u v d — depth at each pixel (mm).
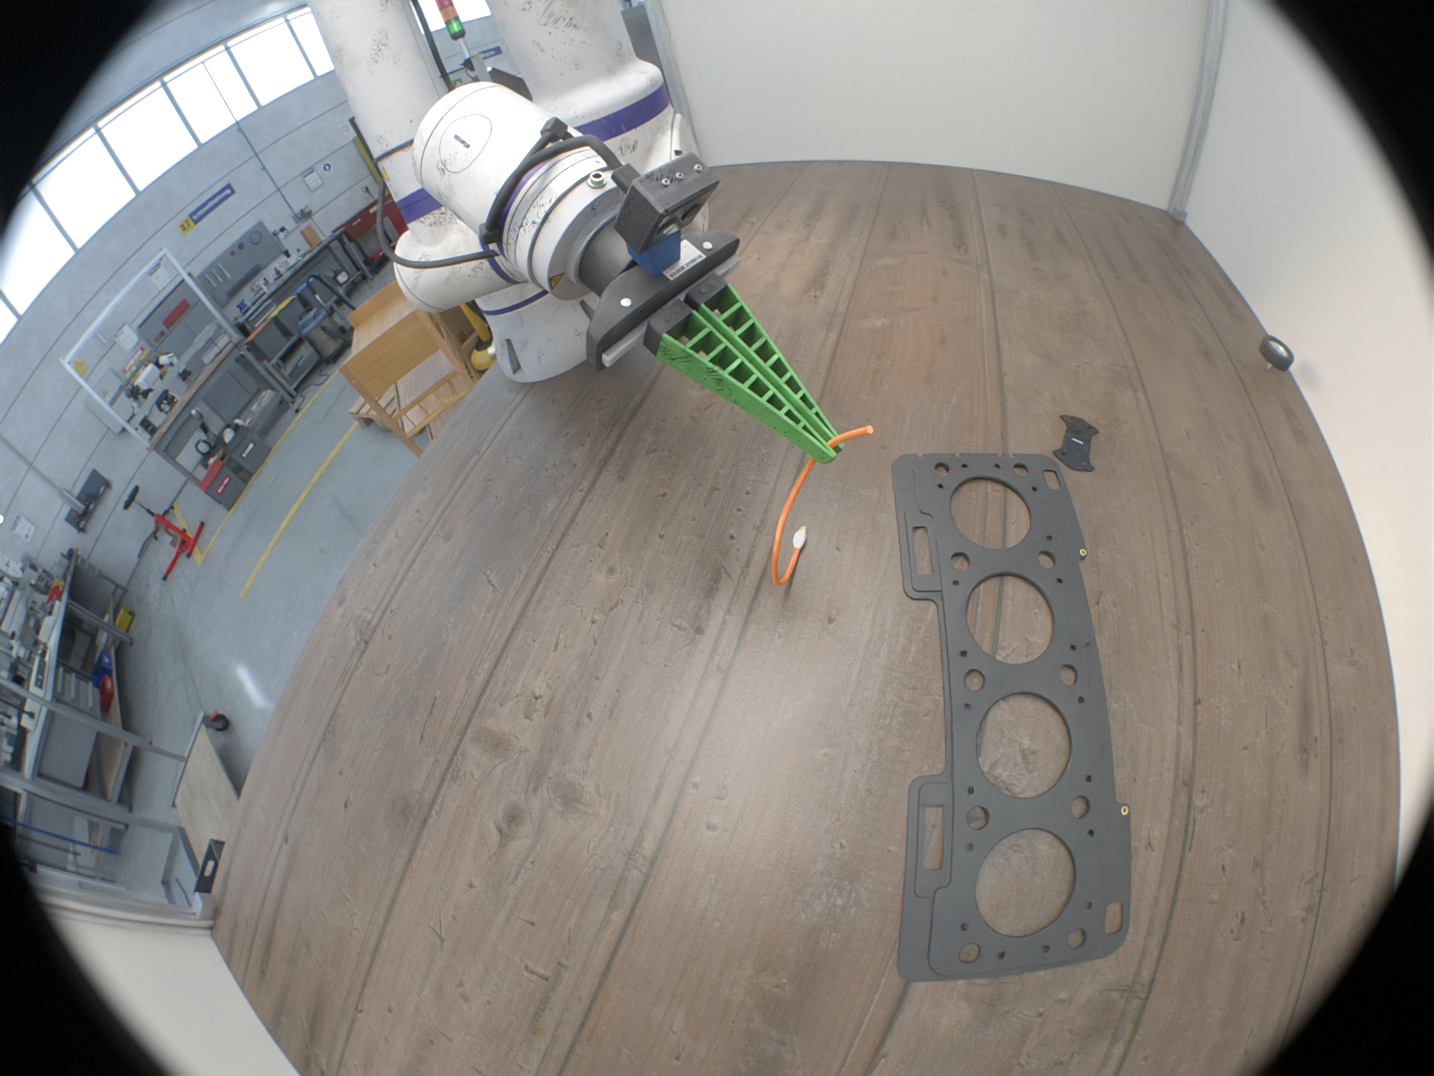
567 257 247
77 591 2070
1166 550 313
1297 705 197
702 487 462
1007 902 221
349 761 375
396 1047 205
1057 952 185
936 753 291
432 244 348
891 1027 192
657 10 694
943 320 529
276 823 343
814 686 338
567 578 439
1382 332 161
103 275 1907
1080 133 628
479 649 417
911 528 383
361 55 196
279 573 1997
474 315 2154
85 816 935
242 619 1893
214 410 3708
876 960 223
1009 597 336
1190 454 351
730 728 335
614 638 395
